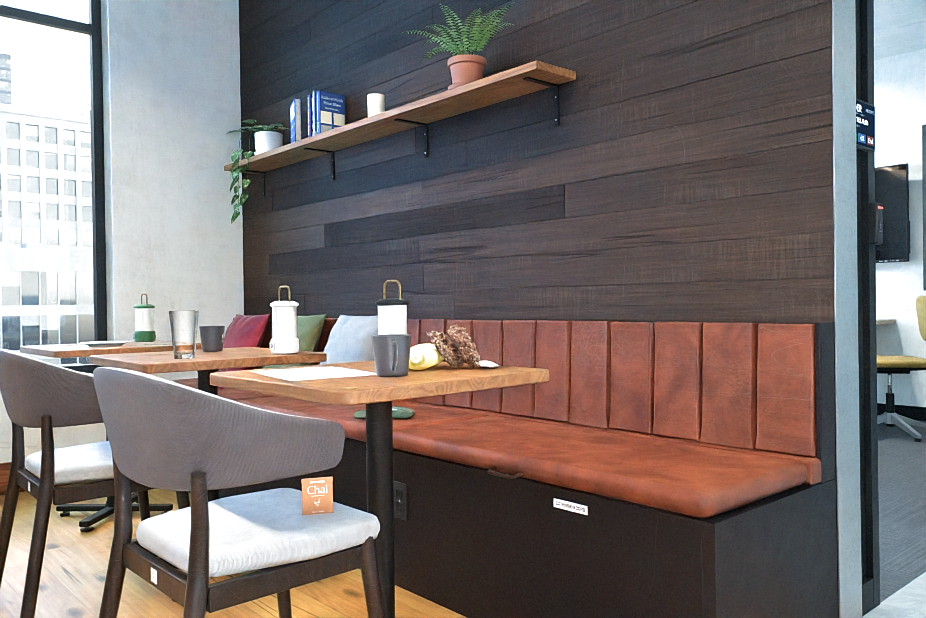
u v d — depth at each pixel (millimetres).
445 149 3161
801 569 1859
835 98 1992
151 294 4228
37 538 2055
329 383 1560
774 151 2108
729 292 2214
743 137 2175
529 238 2808
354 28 3651
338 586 2452
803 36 2044
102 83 4181
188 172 4369
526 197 2817
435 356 1836
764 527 1740
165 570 1439
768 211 2122
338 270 3789
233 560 1393
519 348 2737
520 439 2252
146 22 4221
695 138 2289
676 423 2248
